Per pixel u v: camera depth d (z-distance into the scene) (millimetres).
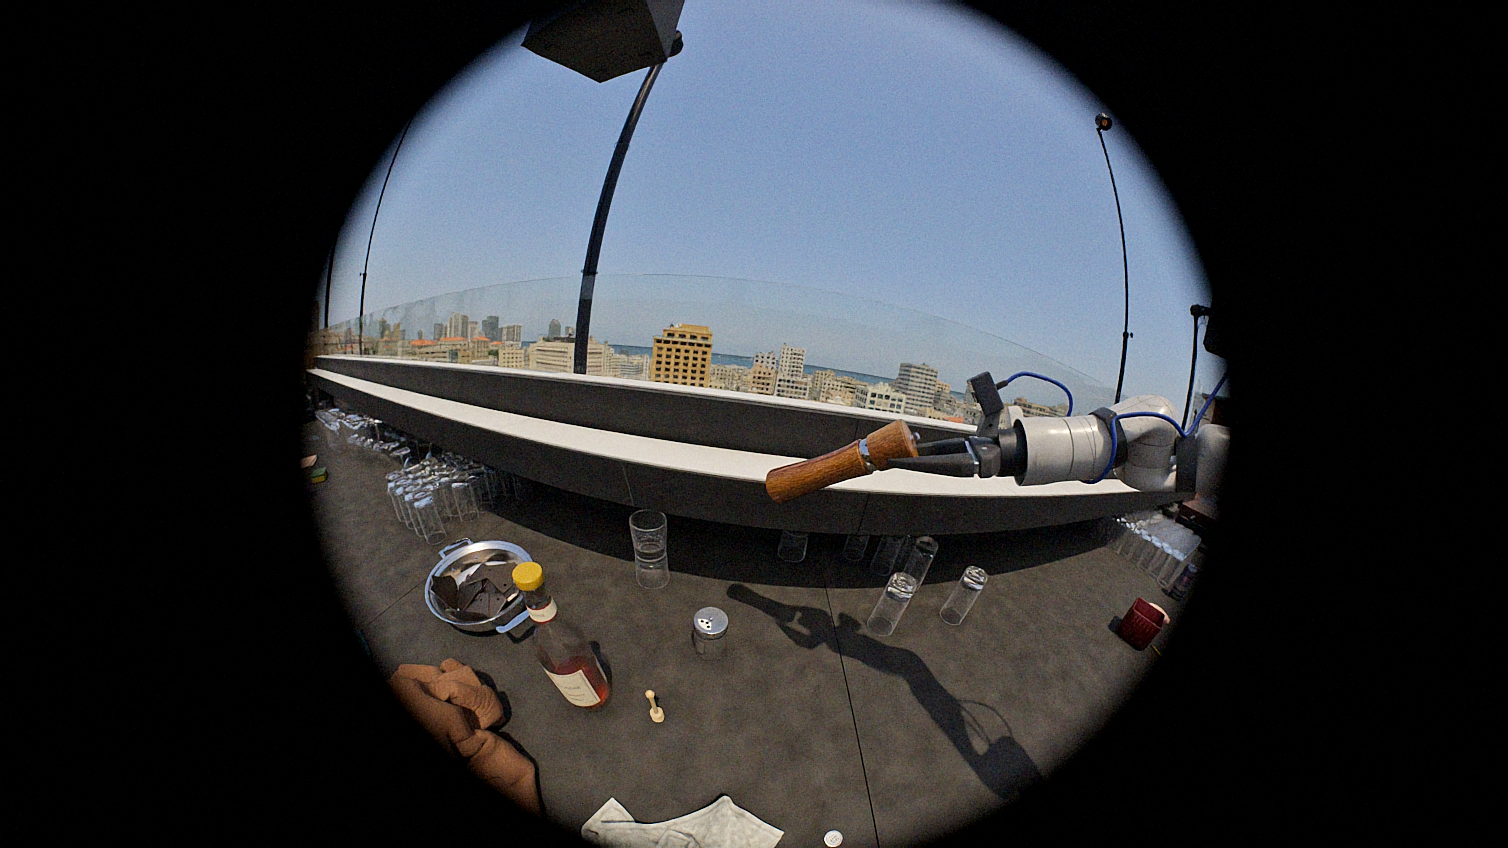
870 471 316
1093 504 513
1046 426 192
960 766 156
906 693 321
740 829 99
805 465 363
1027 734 160
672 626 453
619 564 592
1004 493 501
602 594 485
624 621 434
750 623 495
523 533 579
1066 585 508
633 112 580
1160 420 102
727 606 534
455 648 210
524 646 293
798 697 331
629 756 184
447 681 121
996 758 144
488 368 654
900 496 490
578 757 154
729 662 393
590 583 504
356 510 282
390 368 576
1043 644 340
